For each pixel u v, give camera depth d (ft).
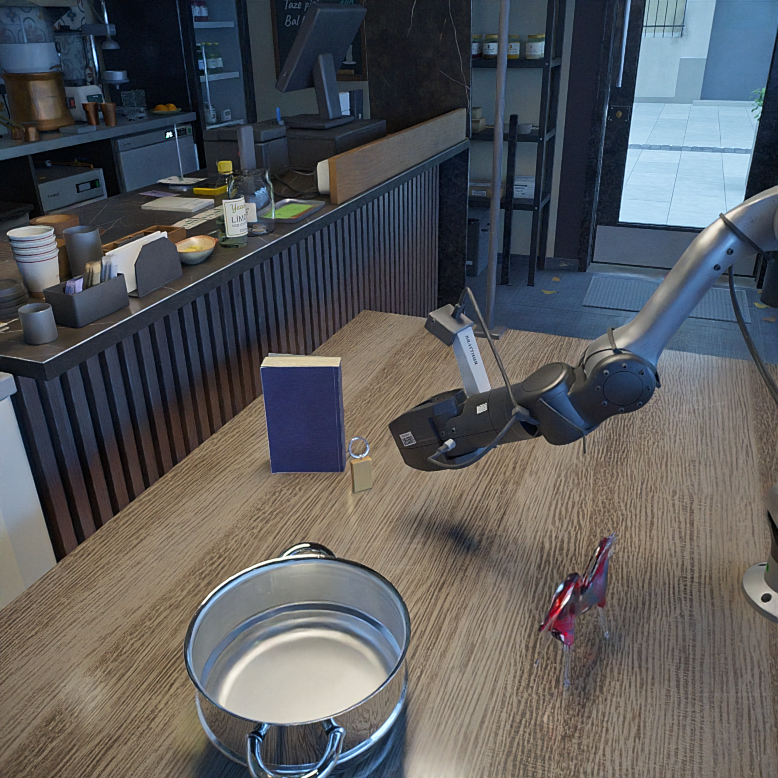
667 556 3.035
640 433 3.929
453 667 2.533
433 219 9.585
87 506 4.294
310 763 2.071
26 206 10.249
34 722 2.358
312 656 2.573
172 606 2.817
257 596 2.574
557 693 2.430
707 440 3.855
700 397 4.287
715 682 2.460
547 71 11.694
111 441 4.405
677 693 2.423
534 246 12.972
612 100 13.033
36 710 2.399
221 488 3.523
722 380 4.481
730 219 2.224
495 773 2.176
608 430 3.962
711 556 3.031
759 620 2.708
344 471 3.640
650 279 13.551
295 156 7.432
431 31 8.846
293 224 5.546
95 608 2.813
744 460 3.677
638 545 3.101
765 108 12.244
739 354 10.521
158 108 12.683
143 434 4.677
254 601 2.574
